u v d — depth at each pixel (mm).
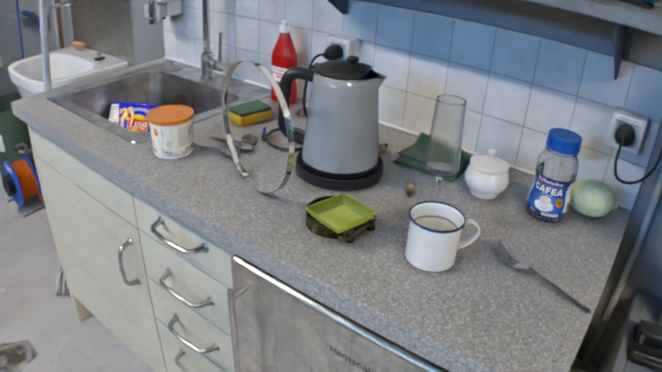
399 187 1025
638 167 956
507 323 694
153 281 1224
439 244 764
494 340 665
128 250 1252
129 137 1162
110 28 1963
